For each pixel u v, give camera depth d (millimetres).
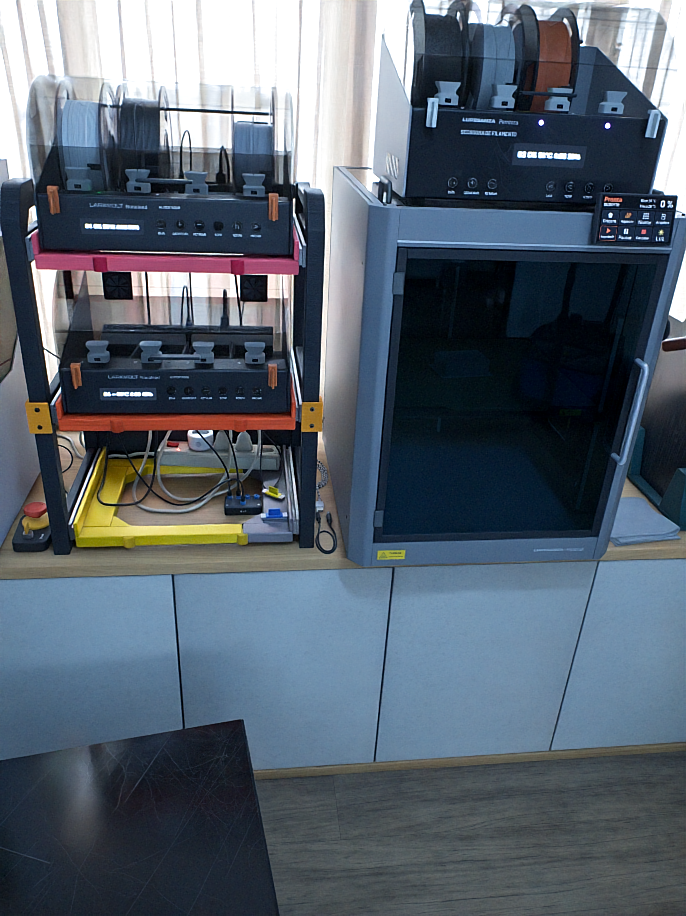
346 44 1402
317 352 1179
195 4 1354
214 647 1400
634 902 1384
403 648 1460
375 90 1468
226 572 1323
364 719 1541
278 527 1350
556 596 1443
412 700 1531
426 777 1610
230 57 1406
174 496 1479
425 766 1627
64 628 1337
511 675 1531
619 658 1546
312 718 1521
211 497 1471
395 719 1552
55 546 1290
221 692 1457
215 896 871
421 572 1375
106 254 1084
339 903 1355
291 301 1570
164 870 897
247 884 886
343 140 1479
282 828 1484
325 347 1682
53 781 1000
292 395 1243
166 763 1035
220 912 855
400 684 1505
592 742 1663
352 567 1345
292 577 1345
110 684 1413
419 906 1357
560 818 1536
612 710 1620
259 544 1358
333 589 1369
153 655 1392
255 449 1544
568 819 1535
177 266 1091
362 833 1483
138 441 1562
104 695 1424
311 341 1169
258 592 1351
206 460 1527
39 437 1190
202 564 1303
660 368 1591
